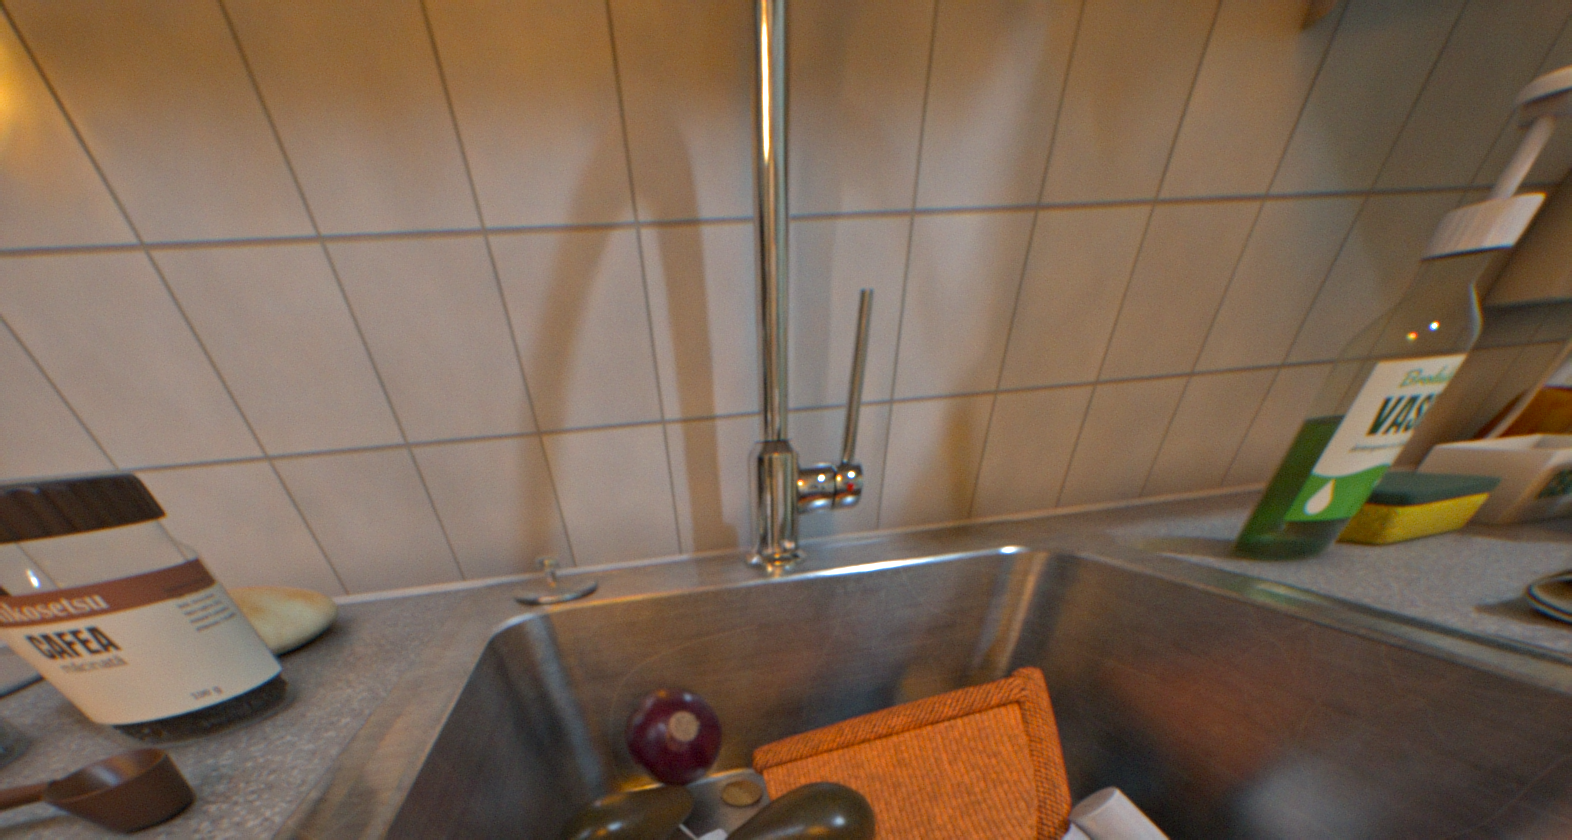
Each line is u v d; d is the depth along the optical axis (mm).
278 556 389
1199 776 315
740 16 274
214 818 184
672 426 387
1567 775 187
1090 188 348
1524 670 196
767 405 336
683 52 278
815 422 404
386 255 303
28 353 299
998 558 401
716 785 466
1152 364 427
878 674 444
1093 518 469
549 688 381
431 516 392
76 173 264
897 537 452
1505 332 471
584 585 375
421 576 418
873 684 450
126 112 255
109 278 288
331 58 257
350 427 349
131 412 323
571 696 396
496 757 285
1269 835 282
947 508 470
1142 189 354
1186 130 339
